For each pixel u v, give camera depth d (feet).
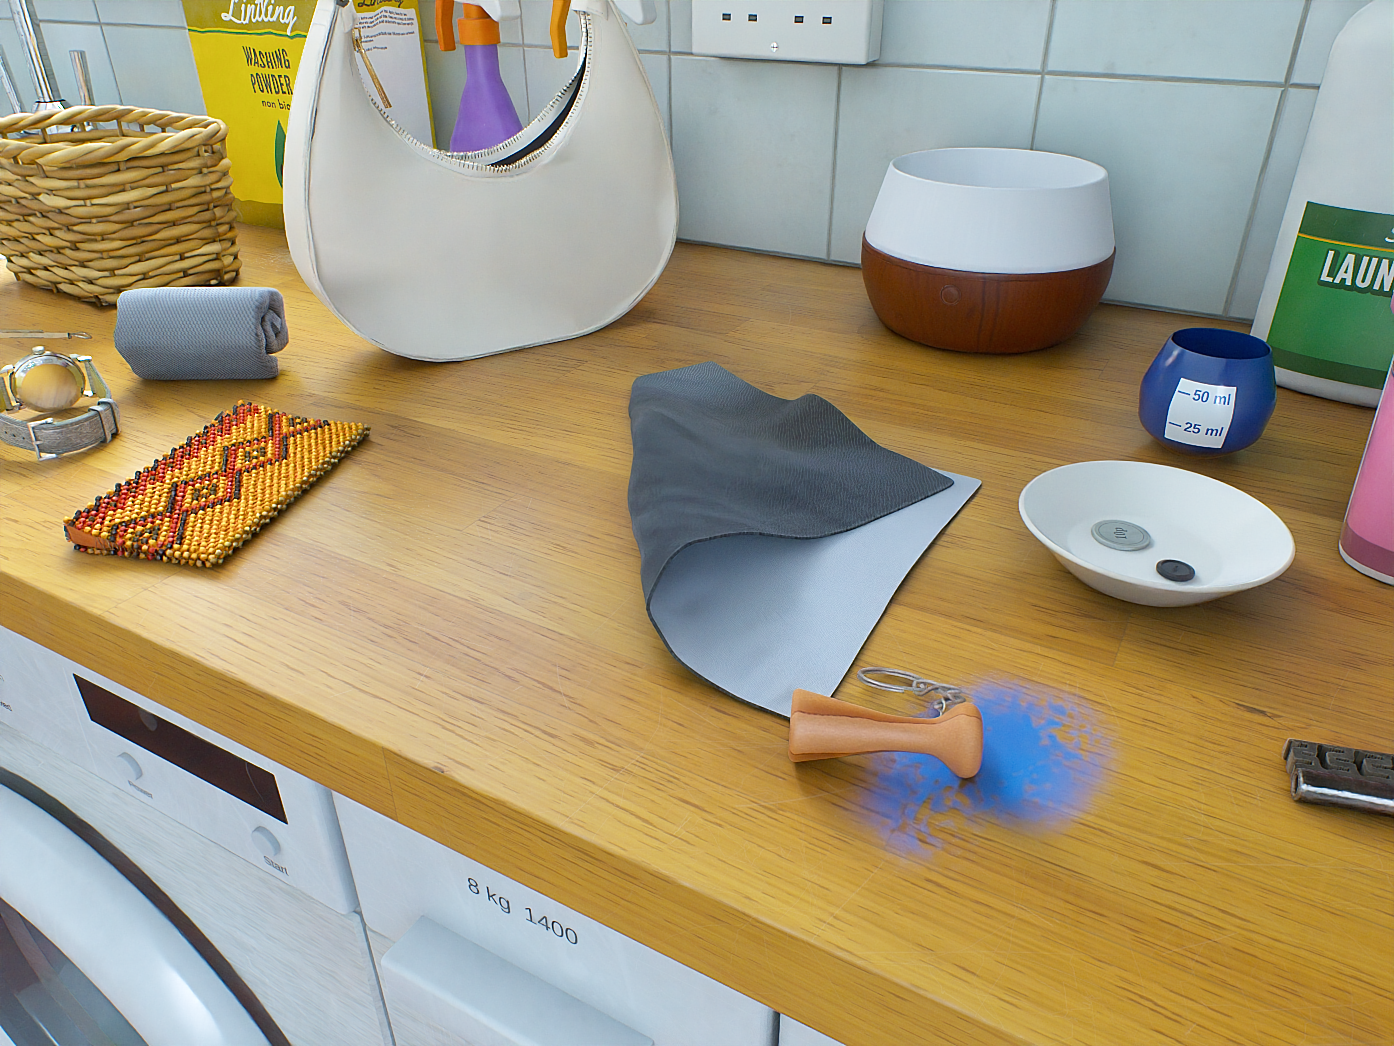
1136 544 1.439
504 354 2.196
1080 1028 0.838
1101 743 1.132
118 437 1.840
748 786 1.078
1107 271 2.121
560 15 2.568
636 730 1.155
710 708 1.187
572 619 1.343
